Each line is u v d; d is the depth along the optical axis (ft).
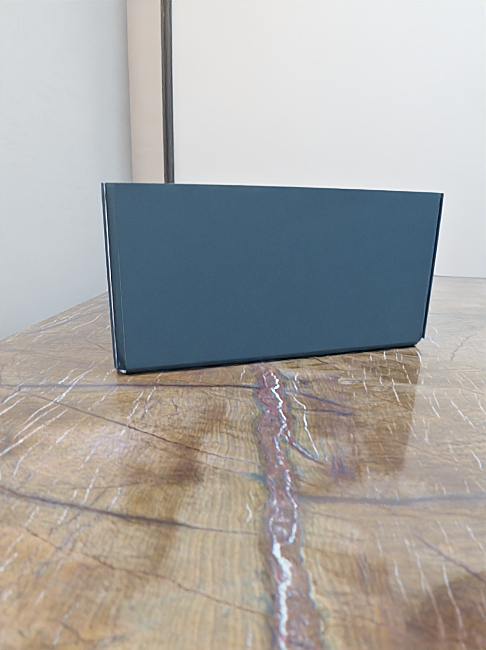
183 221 1.221
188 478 0.840
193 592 0.590
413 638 0.525
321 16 2.820
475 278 3.126
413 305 1.548
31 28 2.279
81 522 0.715
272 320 1.396
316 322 1.447
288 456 0.919
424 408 1.140
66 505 0.754
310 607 0.570
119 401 1.149
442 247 3.130
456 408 1.141
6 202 2.225
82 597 0.575
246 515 0.743
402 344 1.593
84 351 1.510
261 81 3.001
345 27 2.817
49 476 0.831
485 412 1.119
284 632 0.534
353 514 0.748
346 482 0.835
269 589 0.598
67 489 0.796
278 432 1.014
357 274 1.440
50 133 2.550
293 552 0.664
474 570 0.627
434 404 1.163
